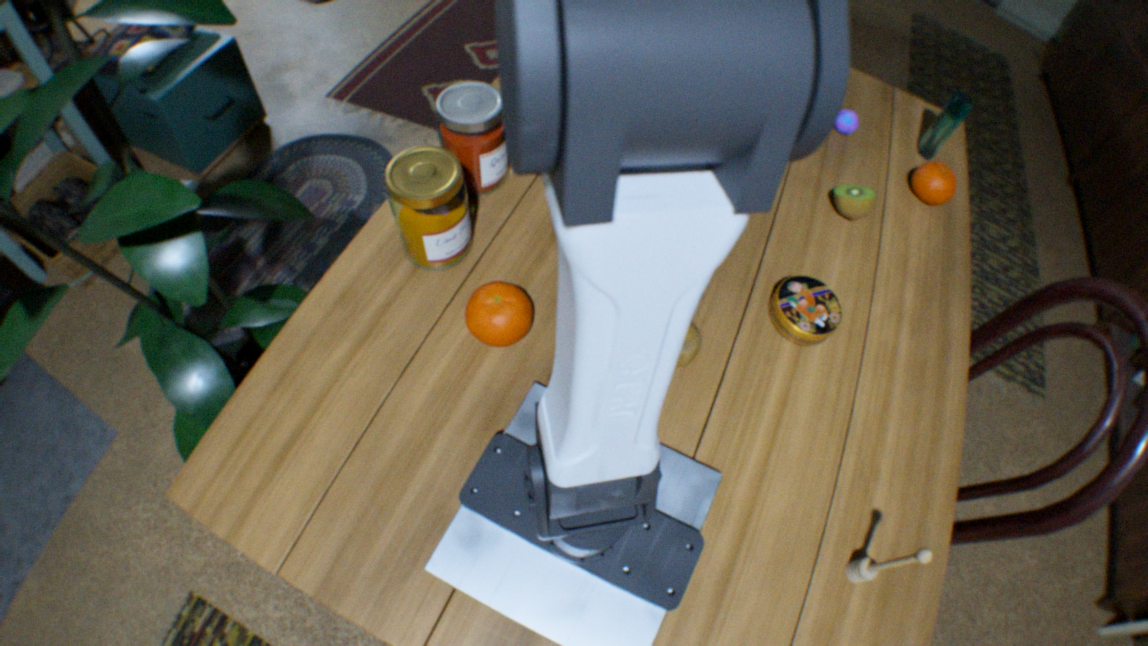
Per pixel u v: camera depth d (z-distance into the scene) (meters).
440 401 0.505
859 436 0.514
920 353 0.566
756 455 0.499
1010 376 1.432
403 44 1.967
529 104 0.124
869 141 0.737
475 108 0.543
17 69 1.160
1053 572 1.149
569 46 0.119
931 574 0.449
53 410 1.187
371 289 0.558
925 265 0.629
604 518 0.376
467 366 0.524
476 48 1.971
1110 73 1.700
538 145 0.135
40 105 0.410
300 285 1.419
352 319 0.540
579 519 0.375
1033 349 1.486
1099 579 1.136
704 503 0.462
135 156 0.573
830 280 0.604
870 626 0.425
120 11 0.406
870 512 0.477
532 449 0.347
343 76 1.864
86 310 1.339
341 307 0.546
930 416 0.529
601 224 0.162
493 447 0.465
